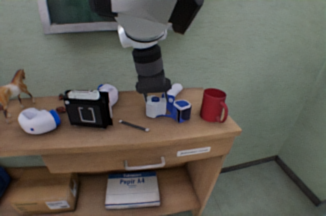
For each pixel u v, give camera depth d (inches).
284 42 30.84
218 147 21.86
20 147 15.81
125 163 19.18
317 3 27.43
